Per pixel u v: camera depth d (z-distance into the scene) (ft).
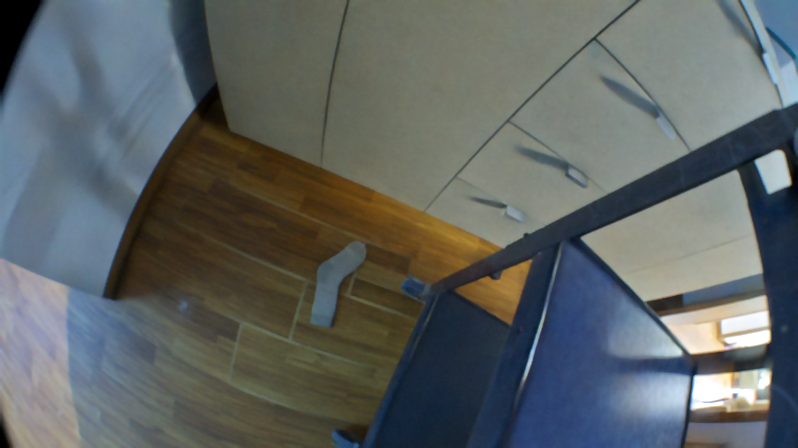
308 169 2.901
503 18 1.198
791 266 0.441
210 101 2.229
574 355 1.257
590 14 1.053
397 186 2.910
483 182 2.598
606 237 2.987
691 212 2.199
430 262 3.421
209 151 2.261
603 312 1.442
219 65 1.452
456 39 1.366
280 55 1.470
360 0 1.142
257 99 1.871
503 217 3.083
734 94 1.076
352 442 2.154
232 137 2.443
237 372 2.040
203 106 2.133
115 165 1.030
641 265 3.382
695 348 7.193
